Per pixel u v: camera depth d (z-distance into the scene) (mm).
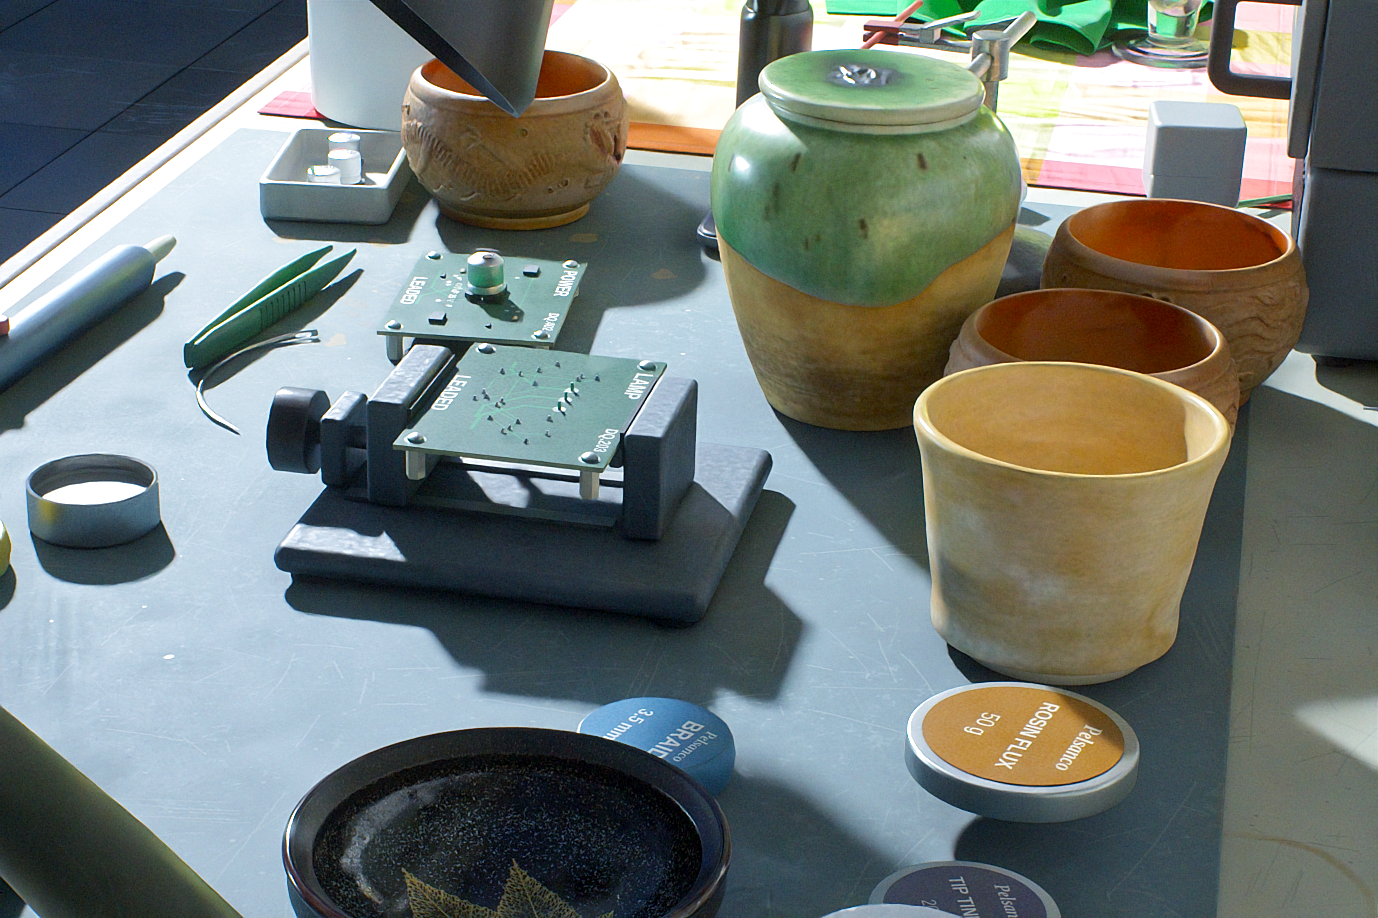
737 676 737
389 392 789
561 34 1336
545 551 776
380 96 1169
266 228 1058
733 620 767
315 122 1194
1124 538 710
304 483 842
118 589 772
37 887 389
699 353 953
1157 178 1055
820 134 850
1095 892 645
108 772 680
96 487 812
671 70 1283
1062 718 677
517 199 1048
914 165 843
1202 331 844
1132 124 1228
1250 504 856
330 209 1061
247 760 688
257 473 848
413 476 774
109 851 389
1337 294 945
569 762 623
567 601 761
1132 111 1247
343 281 1007
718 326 977
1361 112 918
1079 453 776
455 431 778
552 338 929
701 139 1185
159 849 394
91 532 792
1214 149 1048
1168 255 961
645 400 798
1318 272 943
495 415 789
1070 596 717
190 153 1147
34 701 712
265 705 714
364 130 1124
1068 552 711
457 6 741
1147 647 735
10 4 4377
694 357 949
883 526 828
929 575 798
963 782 649
